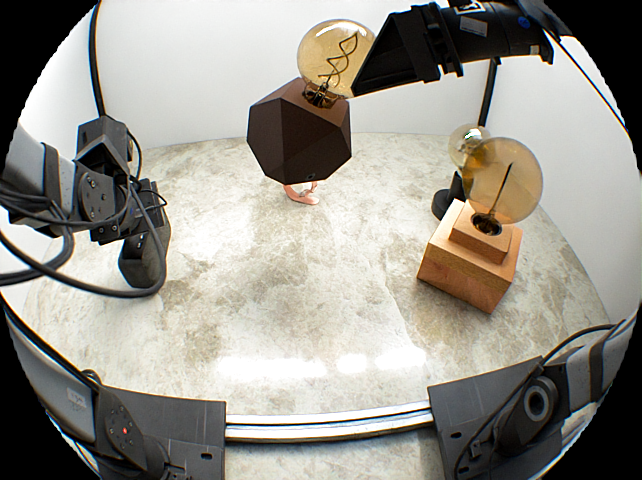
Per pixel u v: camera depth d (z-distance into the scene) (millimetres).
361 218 604
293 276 496
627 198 329
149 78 710
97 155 261
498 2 177
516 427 217
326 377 372
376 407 340
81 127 254
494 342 397
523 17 163
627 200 330
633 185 295
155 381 351
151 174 743
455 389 317
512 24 174
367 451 298
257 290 475
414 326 427
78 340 376
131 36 601
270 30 673
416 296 466
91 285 123
